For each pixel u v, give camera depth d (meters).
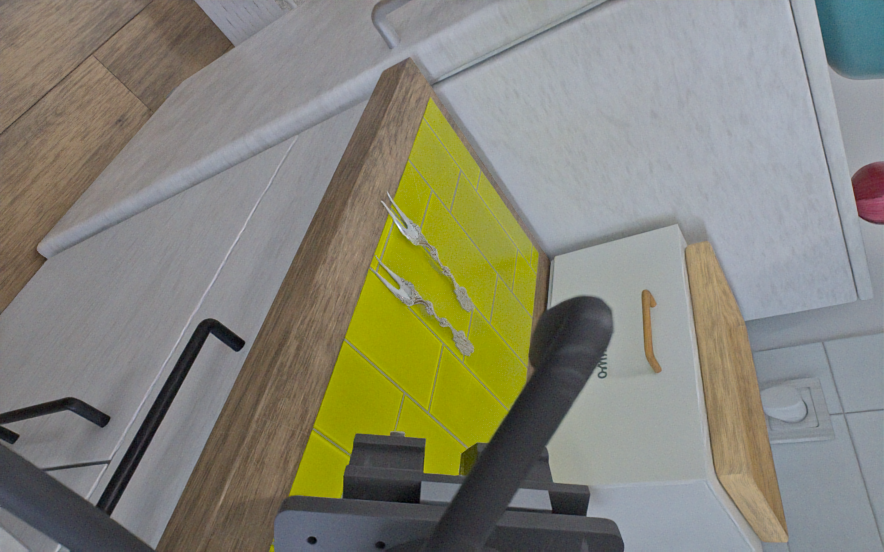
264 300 0.461
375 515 0.167
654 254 0.672
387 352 0.441
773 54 0.547
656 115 0.616
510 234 0.689
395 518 0.166
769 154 0.626
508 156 0.691
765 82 0.569
